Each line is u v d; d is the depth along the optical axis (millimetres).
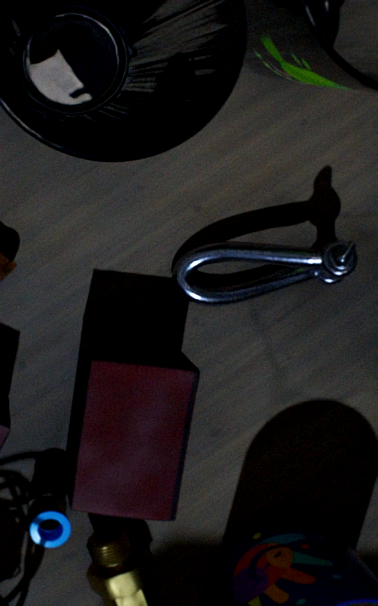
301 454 473
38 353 442
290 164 449
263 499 474
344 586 391
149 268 445
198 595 476
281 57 352
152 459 406
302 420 470
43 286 438
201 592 476
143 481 406
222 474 467
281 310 459
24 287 437
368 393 474
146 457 405
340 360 469
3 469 448
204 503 468
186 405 405
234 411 463
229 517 472
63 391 447
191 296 439
